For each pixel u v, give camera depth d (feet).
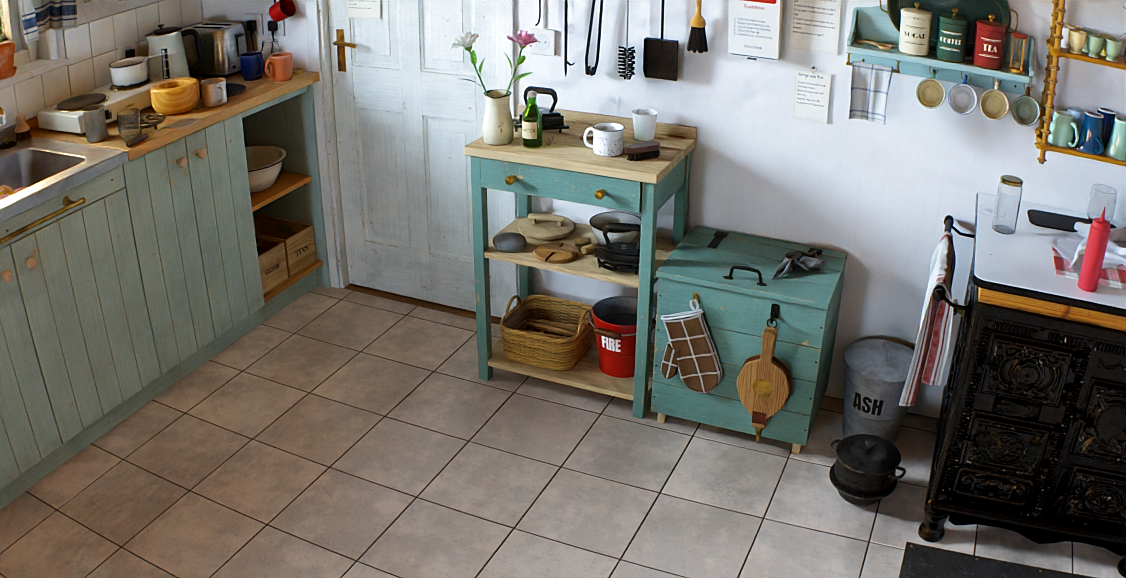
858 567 7.516
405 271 11.920
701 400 9.204
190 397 9.891
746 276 8.710
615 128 9.017
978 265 6.912
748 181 9.426
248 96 10.151
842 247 9.261
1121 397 6.430
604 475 8.802
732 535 7.983
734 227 9.688
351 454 9.060
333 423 9.535
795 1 8.474
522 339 10.013
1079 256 6.917
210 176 9.866
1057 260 6.979
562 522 8.187
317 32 10.878
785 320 8.487
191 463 8.811
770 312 8.521
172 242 9.490
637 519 8.214
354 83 11.130
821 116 8.811
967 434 7.189
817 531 7.977
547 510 8.338
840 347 9.692
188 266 9.785
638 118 9.251
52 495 8.174
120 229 8.753
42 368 8.038
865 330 9.496
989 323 6.771
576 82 9.804
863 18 8.235
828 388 9.932
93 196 8.337
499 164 9.141
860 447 8.180
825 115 8.790
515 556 7.778
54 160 8.649
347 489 8.559
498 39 9.930
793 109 8.906
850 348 9.140
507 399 9.997
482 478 8.757
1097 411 6.555
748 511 8.273
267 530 7.975
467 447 9.203
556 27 9.647
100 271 8.589
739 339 8.765
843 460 8.079
